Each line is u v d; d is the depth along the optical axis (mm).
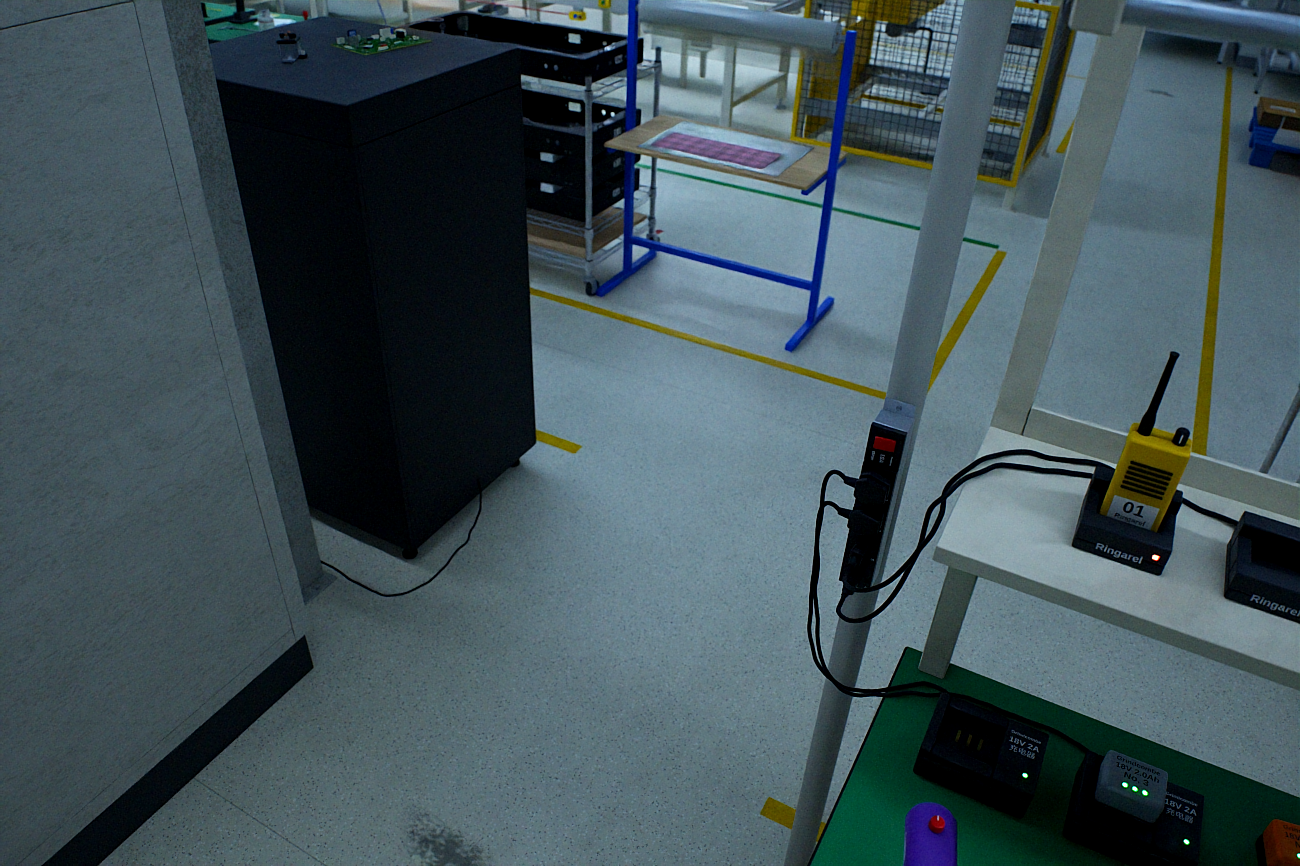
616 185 3988
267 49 2236
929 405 3385
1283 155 6037
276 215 2145
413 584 2568
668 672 2347
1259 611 895
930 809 974
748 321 3856
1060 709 1351
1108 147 930
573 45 3980
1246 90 7428
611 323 3805
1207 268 4472
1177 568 943
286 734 2154
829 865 1146
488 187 2368
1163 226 4891
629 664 2364
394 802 2022
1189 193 5331
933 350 1141
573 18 5728
